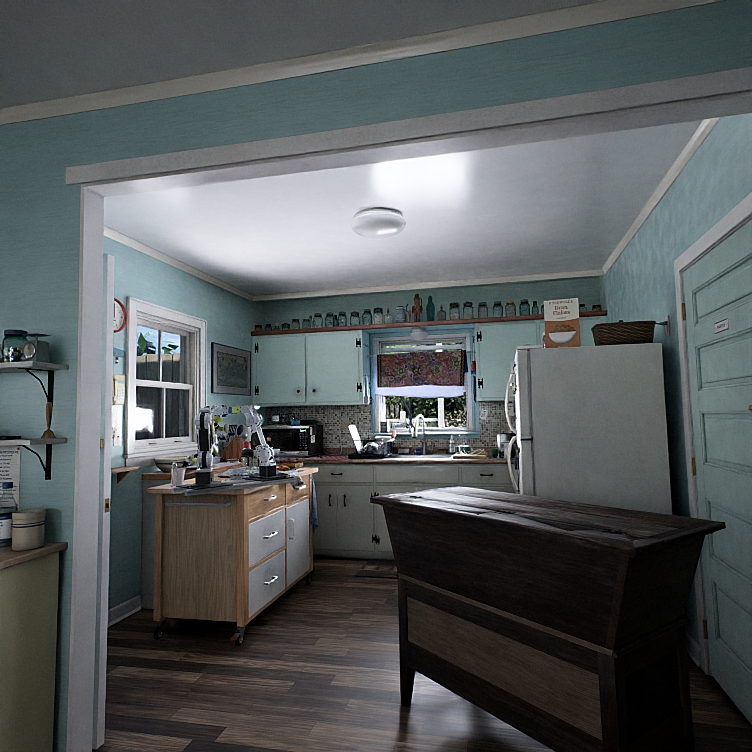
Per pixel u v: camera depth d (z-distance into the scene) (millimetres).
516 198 3236
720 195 2333
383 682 2669
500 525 1937
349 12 1727
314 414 5748
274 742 2202
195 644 3169
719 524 1859
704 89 1634
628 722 1689
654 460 2947
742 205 2094
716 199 2376
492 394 5034
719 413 2446
